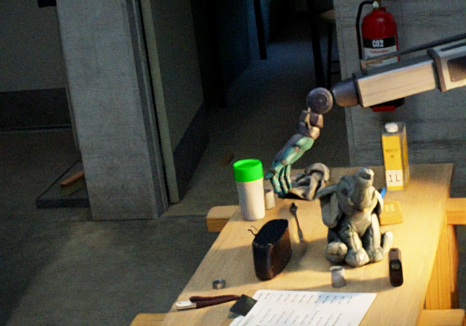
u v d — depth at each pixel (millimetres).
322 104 3197
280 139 6579
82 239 5555
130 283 5016
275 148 6444
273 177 3224
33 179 6473
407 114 5234
